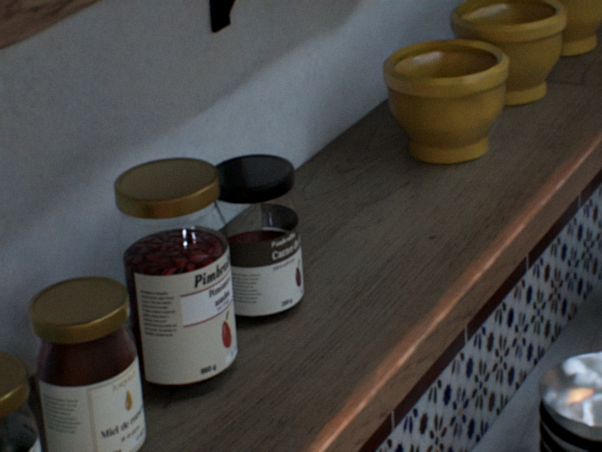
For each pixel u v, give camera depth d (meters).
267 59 1.350
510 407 1.960
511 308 1.952
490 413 1.929
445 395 1.790
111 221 1.171
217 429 1.016
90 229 1.148
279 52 1.367
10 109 1.050
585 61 1.622
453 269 1.202
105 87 1.144
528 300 2.005
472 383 1.862
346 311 1.153
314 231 1.287
